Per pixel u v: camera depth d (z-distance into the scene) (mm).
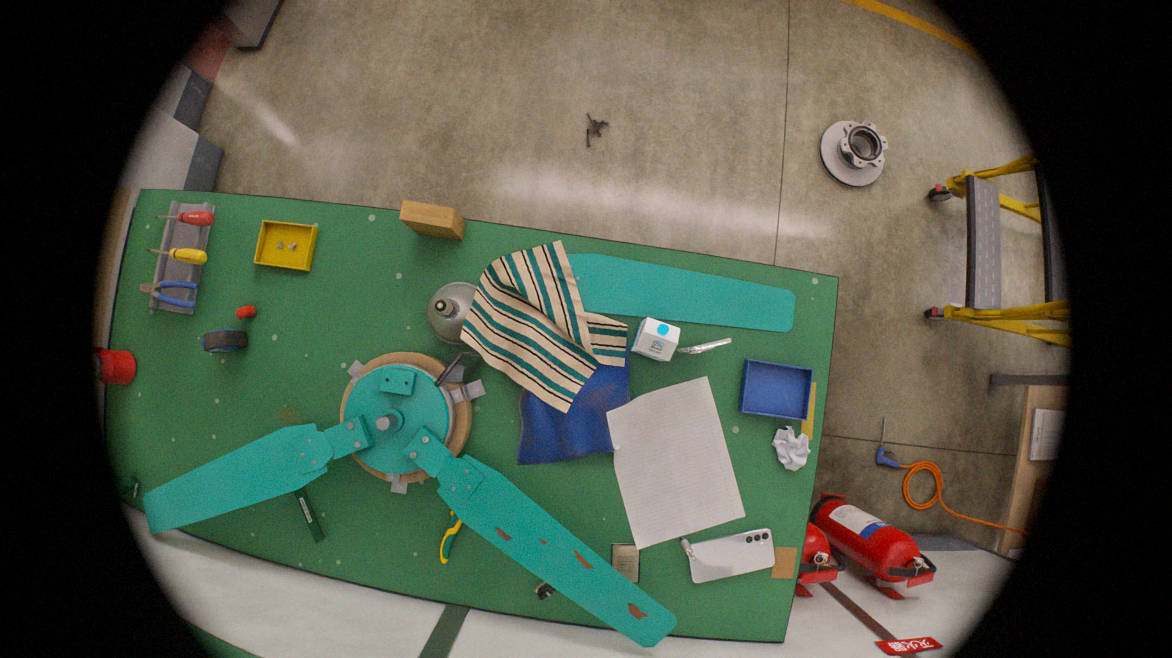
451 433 742
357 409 722
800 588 1015
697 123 1660
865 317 1618
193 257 756
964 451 1587
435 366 763
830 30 1695
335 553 776
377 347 801
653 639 690
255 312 801
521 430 790
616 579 689
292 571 767
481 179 1640
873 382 1603
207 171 1575
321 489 784
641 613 689
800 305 811
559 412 768
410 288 808
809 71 1680
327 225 815
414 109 1657
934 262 1634
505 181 1640
